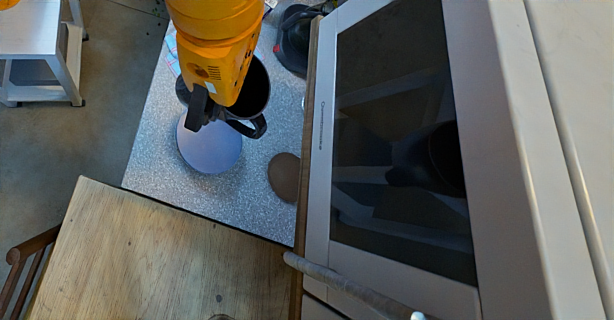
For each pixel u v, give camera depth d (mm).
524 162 207
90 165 1502
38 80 1339
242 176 719
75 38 1533
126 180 696
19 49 856
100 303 719
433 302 233
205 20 219
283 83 821
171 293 738
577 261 185
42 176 1466
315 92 474
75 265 745
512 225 203
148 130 744
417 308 243
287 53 816
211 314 728
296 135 768
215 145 676
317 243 371
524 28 251
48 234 815
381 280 279
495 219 212
